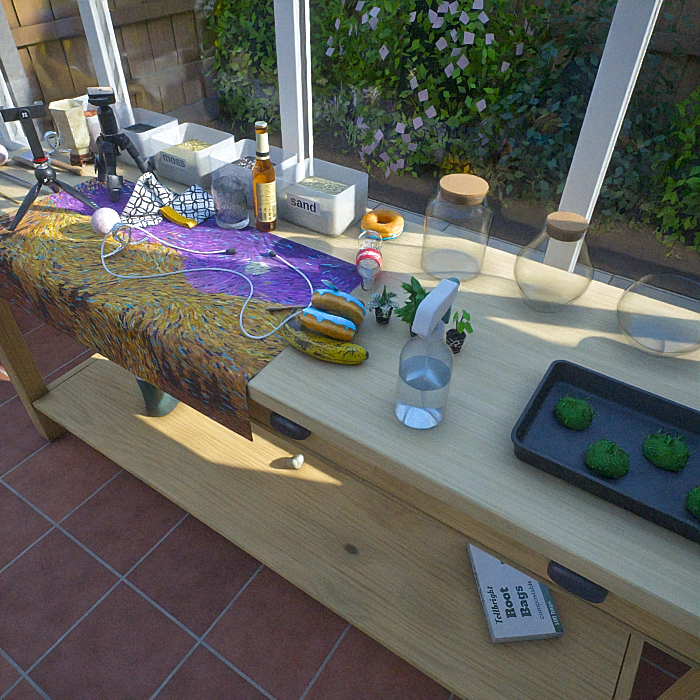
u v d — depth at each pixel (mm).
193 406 1027
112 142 1300
